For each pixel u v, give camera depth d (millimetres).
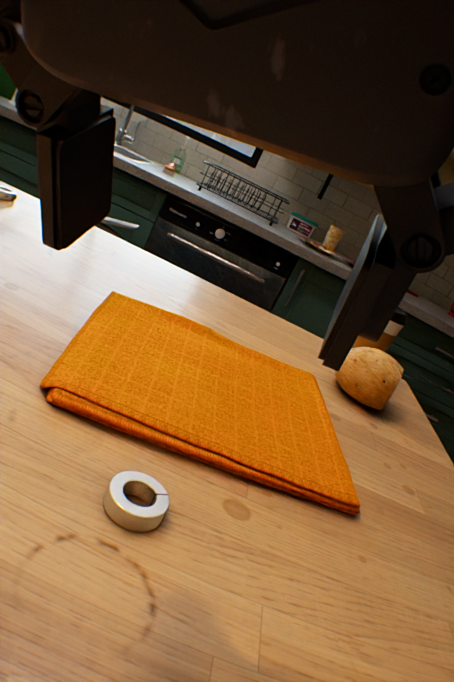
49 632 177
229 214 1890
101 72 94
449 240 109
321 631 240
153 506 256
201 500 298
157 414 336
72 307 462
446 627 280
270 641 221
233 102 89
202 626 213
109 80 95
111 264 632
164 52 87
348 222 2463
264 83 84
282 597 252
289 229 2344
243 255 1958
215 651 203
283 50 79
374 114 81
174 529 264
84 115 133
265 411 423
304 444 399
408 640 257
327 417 460
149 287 619
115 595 208
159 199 1940
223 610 227
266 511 317
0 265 469
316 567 286
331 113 84
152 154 2462
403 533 364
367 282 116
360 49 75
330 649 230
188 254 1985
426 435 595
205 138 2419
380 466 456
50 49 95
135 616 202
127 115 2319
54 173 132
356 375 566
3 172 1978
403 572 317
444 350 2010
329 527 331
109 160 155
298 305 2021
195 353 464
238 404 412
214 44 83
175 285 678
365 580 293
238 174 2449
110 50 90
